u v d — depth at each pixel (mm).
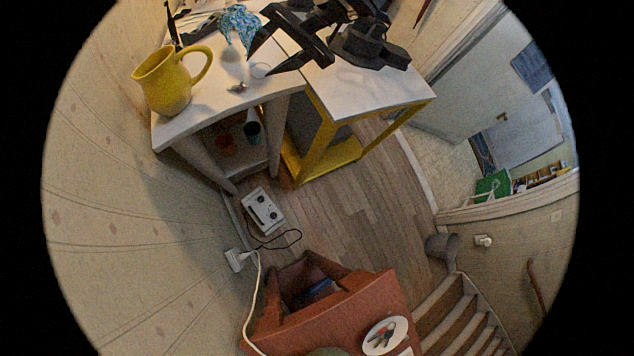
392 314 276
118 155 147
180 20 349
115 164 137
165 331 101
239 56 333
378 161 1267
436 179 1362
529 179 1024
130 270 109
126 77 145
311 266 872
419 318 938
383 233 1163
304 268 864
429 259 1195
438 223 1213
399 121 703
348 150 1066
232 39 345
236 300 391
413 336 270
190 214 398
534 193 322
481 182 1430
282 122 510
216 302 287
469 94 785
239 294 439
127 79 152
